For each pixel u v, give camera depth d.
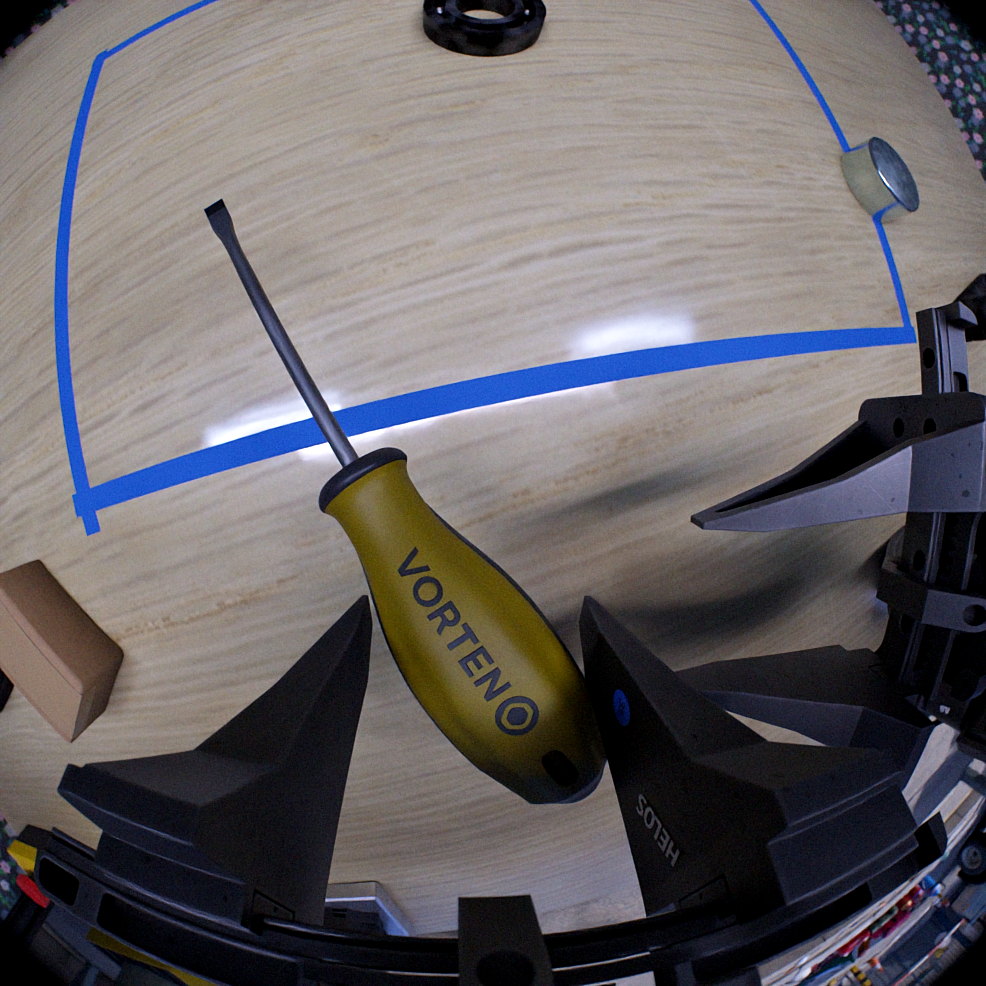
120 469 0.189
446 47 0.179
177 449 0.192
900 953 3.120
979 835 2.174
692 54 0.196
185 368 0.189
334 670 0.085
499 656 0.096
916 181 0.230
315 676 0.082
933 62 0.196
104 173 0.162
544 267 0.205
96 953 1.006
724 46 0.197
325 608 0.210
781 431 0.230
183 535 0.197
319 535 0.206
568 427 0.215
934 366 0.088
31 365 0.171
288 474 0.201
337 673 0.087
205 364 0.190
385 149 0.188
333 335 0.197
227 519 0.200
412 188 0.192
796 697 0.096
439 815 0.232
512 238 0.201
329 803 0.079
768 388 0.226
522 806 0.237
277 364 0.195
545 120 0.195
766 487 0.109
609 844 0.251
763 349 0.223
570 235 0.204
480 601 0.100
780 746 0.060
